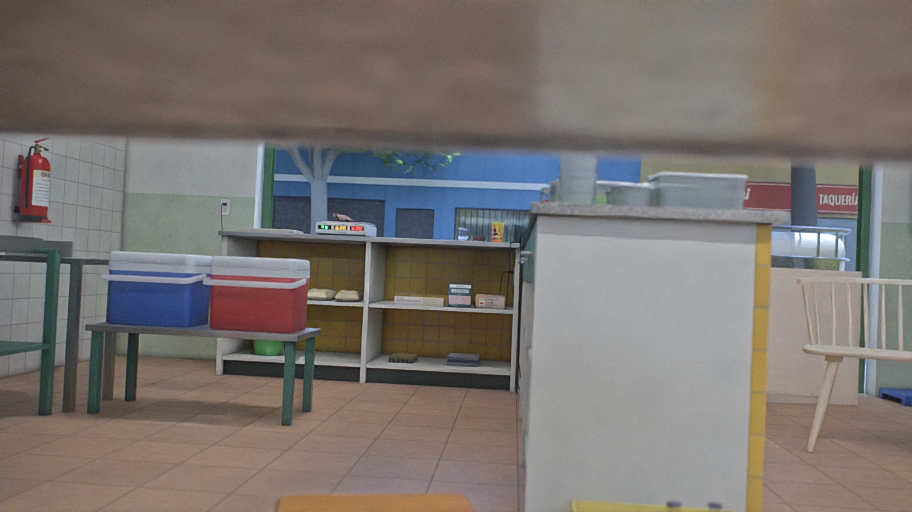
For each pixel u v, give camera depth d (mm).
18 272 4502
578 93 596
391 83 591
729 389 2000
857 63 483
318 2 416
